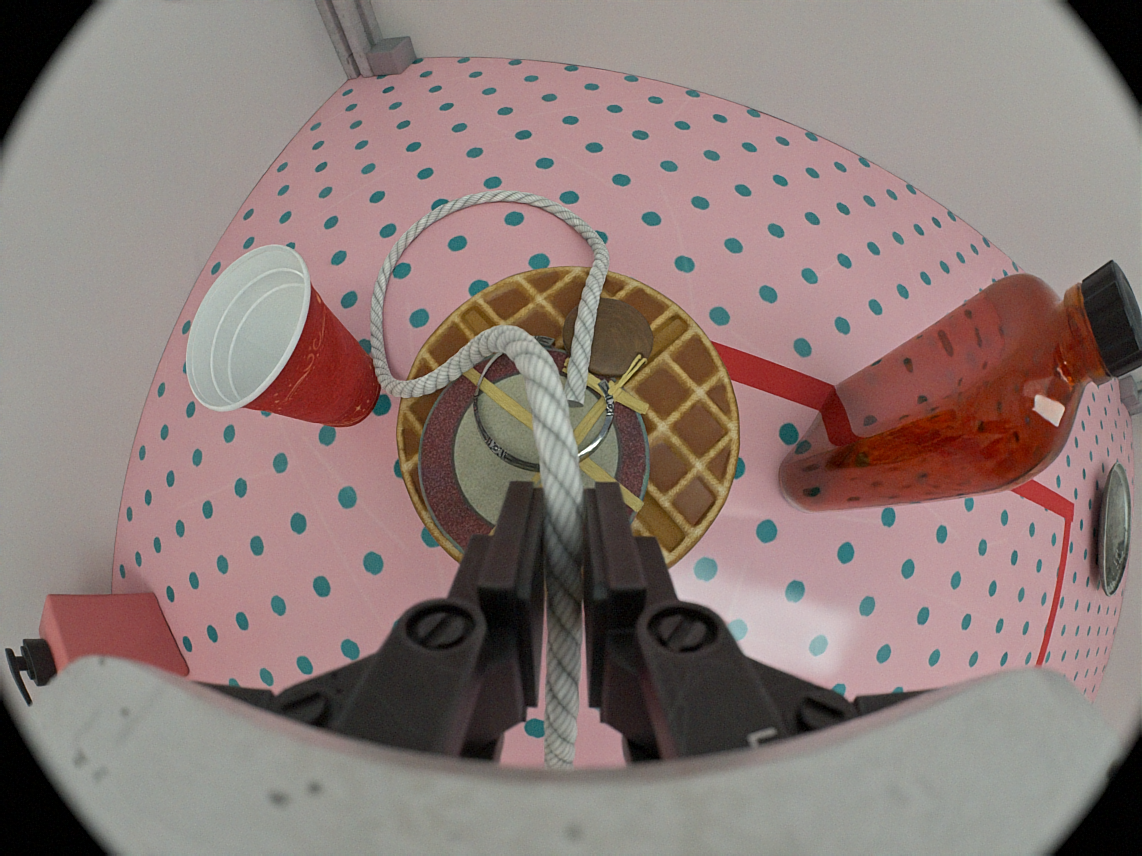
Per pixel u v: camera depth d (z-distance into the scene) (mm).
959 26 116
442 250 273
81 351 160
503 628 56
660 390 213
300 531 229
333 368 183
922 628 212
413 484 200
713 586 224
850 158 306
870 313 265
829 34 201
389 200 285
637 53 296
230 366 168
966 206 279
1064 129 111
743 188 288
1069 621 195
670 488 200
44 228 83
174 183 202
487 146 297
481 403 187
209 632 208
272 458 239
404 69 332
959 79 163
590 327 180
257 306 176
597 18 266
